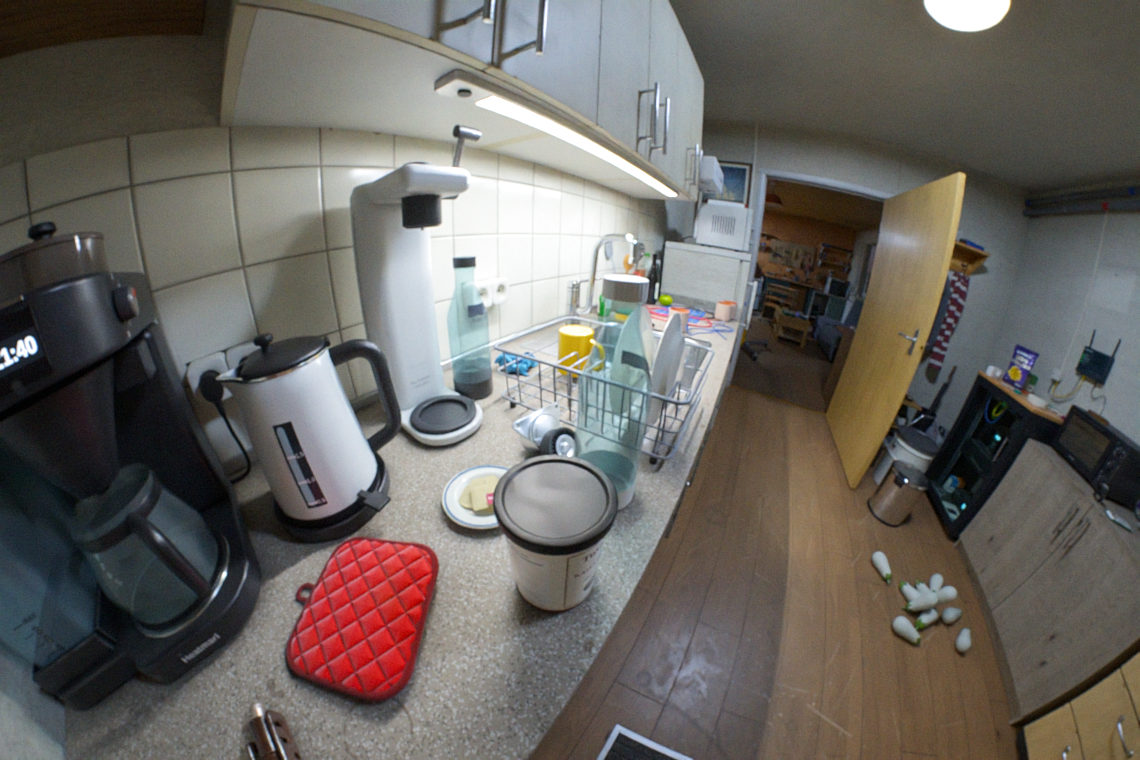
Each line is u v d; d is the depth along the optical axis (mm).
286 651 161
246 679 125
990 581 578
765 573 1103
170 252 206
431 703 166
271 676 139
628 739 586
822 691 601
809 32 680
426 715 156
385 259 417
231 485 291
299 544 274
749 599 1003
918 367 1698
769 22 715
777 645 803
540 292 1005
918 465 1241
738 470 1749
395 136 446
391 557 274
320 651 170
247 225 295
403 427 503
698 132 1068
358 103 289
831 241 5316
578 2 309
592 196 1097
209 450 255
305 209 366
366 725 135
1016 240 862
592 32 365
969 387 1427
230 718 89
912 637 615
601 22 371
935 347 1513
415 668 191
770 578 1076
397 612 221
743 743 523
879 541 1124
